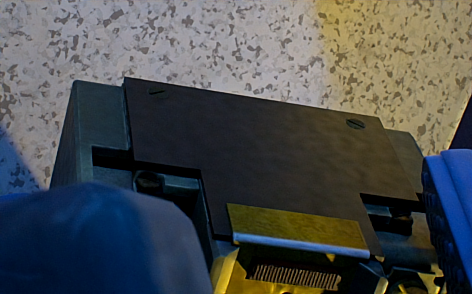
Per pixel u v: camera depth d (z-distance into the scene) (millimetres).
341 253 217
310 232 219
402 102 347
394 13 341
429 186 228
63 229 50
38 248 50
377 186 242
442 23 349
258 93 323
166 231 58
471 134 1544
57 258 50
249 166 236
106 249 50
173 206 68
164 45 308
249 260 215
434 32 348
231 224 215
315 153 248
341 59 334
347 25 334
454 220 208
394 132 272
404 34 343
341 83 336
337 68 334
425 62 348
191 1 310
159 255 53
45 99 295
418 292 234
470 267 195
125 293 50
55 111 296
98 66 300
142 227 52
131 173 235
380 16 338
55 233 50
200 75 314
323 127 259
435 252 237
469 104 1535
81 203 51
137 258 51
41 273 50
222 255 209
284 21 324
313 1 327
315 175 240
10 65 289
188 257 63
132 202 53
